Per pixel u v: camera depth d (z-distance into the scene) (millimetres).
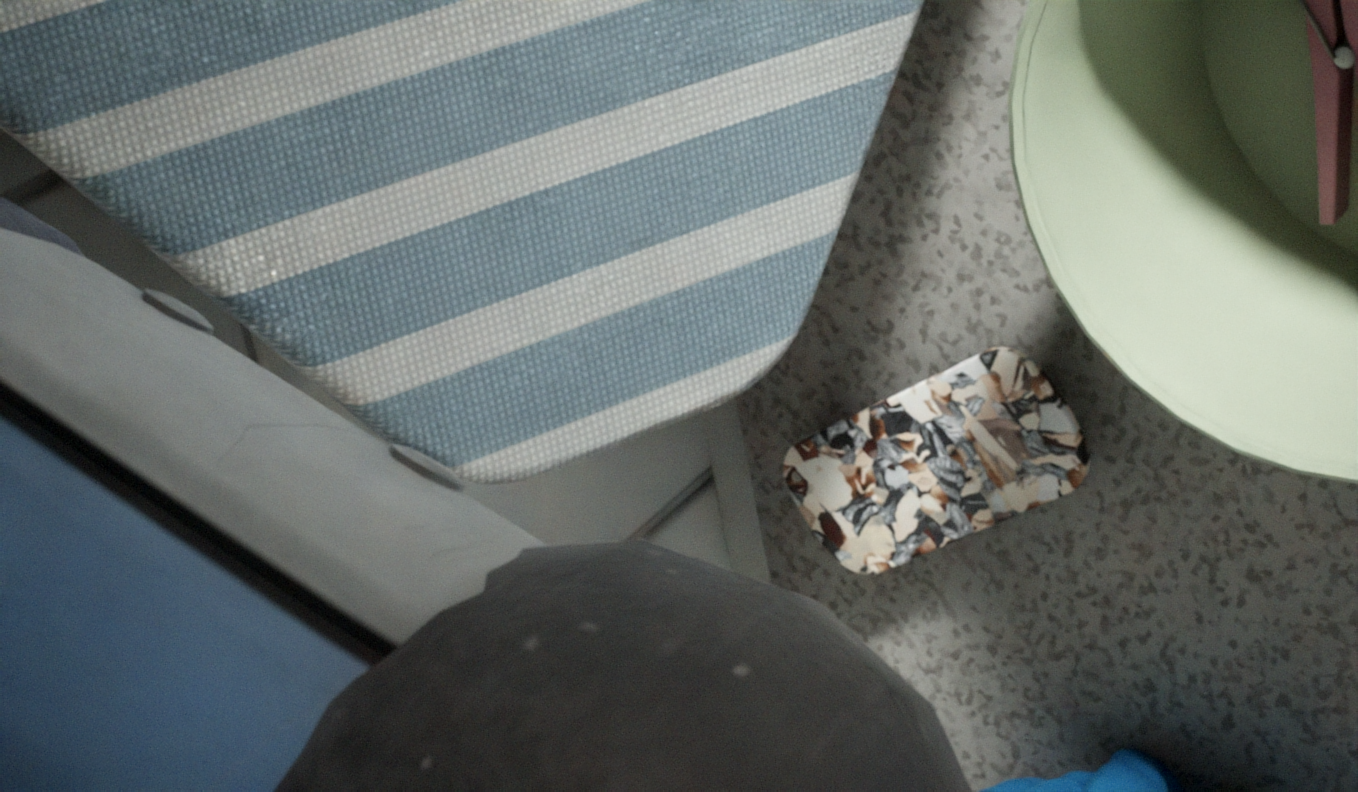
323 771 52
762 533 650
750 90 462
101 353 59
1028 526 604
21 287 60
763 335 479
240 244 417
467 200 438
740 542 650
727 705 52
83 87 395
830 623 57
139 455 57
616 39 444
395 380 440
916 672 643
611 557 56
